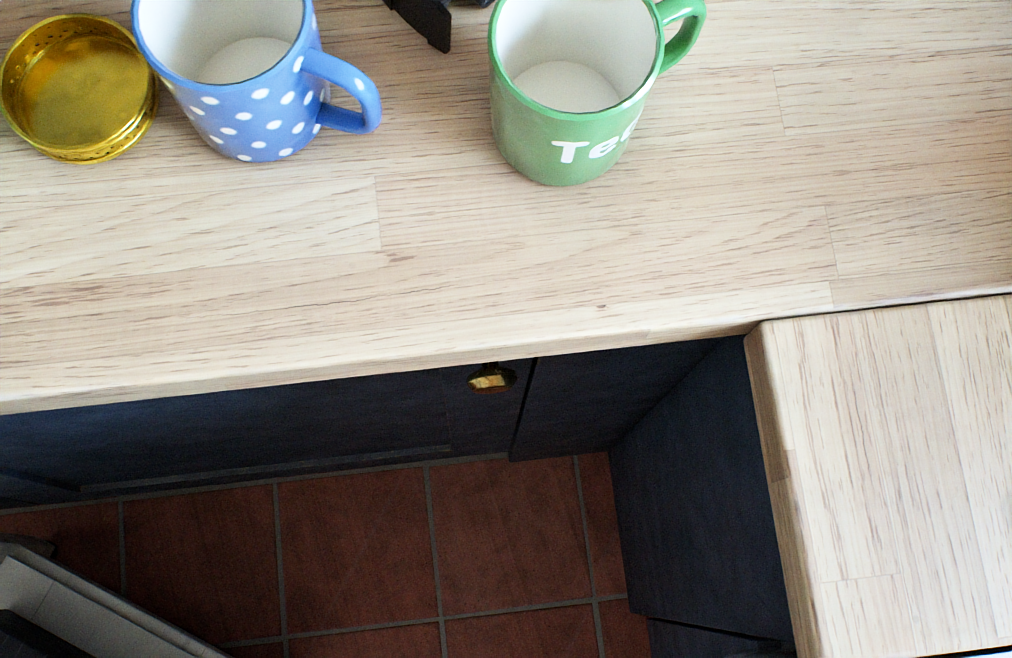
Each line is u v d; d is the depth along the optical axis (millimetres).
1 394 527
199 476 1219
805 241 562
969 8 598
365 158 563
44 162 556
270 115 505
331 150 564
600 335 548
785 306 553
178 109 566
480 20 585
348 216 555
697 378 869
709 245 559
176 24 520
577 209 561
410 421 1039
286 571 1395
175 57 528
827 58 587
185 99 488
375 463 1271
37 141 535
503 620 1391
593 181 565
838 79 585
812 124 578
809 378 545
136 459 1067
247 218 553
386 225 555
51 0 577
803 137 576
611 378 892
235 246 549
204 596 1383
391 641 1379
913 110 582
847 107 581
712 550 881
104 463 1068
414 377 828
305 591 1390
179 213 552
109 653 1220
